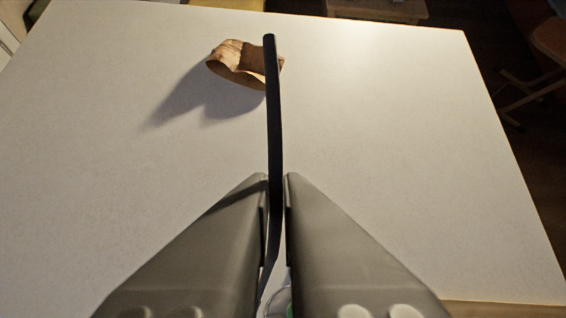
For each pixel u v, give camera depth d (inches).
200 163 25.07
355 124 28.38
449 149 27.75
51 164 24.02
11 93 27.18
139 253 21.16
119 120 26.60
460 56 34.49
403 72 32.44
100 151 24.93
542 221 58.30
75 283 19.91
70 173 23.76
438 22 88.11
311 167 25.68
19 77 28.16
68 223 21.82
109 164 24.40
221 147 26.00
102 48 30.85
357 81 31.24
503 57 82.32
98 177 23.77
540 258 23.18
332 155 26.45
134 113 27.10
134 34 32.24
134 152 25.12
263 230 2.98
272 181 3.88
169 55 31.07
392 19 62.89
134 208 22.74
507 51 83.77
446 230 23.75
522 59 82.51
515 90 76.15
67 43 30.83
